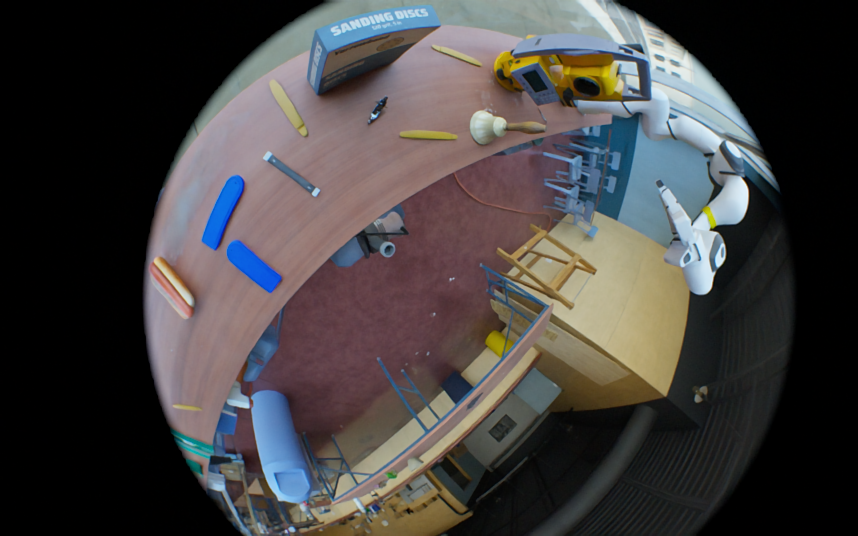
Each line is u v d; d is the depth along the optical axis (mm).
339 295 1303
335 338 1445
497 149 383
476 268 2425
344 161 203
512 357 1767
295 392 1284
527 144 824
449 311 2509
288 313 1015
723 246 174
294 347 1148
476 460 8063
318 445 1833
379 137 215
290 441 843
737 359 730
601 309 2364
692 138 178
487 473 7300
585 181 3262
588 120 559
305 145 145
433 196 1447
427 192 1388
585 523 1379
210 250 90
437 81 196
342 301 1347
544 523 1365
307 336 1216
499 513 4175
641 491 1086
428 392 3457
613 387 2398
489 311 3380
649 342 1885
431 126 256
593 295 2516
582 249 3049
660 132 287
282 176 145
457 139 305
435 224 1627
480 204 1863
